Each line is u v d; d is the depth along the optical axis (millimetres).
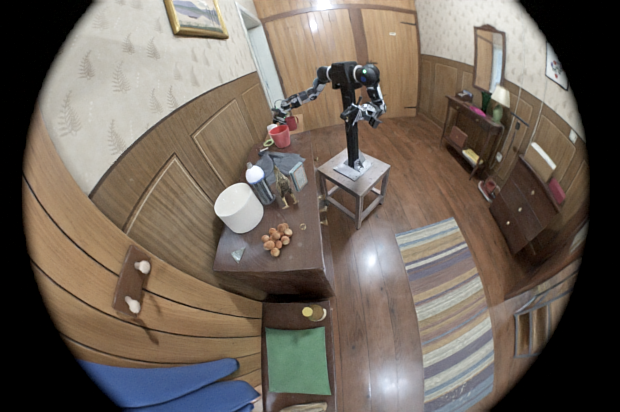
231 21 695
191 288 334
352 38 1678
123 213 199
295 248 447
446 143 1867
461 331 493
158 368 92
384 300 914
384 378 493
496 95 606
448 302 705
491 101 799
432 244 1064
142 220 251
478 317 482
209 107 572
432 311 718
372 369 574
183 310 273
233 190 536
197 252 419
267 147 901
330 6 1292
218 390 144
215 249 510
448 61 1186
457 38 777
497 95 593
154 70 254
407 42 1568
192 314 295
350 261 1196
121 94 166
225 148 690
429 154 1792
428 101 2077
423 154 1818
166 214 333
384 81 2166
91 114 95
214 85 601
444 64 1294
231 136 754
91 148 113
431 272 919
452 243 993
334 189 1574
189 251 387
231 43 739
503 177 905
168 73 315
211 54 545
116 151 185
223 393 143
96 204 130
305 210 534
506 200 717
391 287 963
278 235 446
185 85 411
